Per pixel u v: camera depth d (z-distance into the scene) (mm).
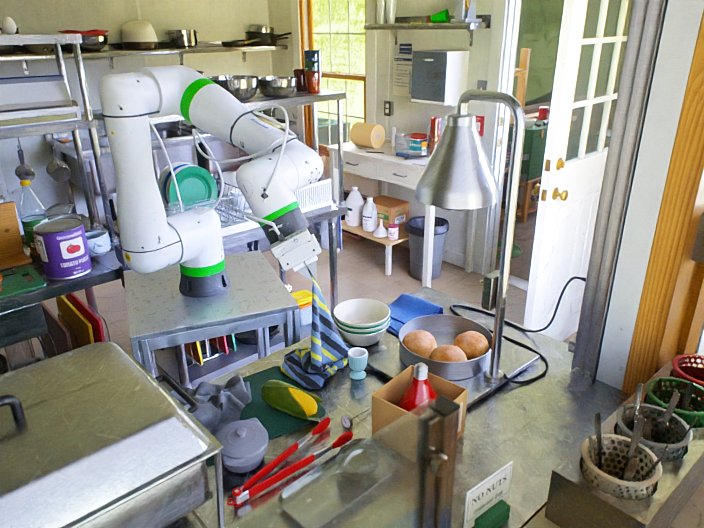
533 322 2888
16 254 2197
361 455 1096
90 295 2790
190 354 2666
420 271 4042
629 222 1183
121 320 3563
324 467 1078
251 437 1078
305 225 1288
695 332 1300
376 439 1150
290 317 1654
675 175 1093
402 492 1028
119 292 3939
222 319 1574
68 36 2008
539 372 1373
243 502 1011
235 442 1065
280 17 5097
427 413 575
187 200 2494
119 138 1386
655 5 1051
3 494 664
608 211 1221
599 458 955
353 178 4947
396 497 1017
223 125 1420
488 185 1179
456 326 1506
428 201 1197
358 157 4038
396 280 4065
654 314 1197
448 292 3874
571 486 913
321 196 2746
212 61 4995
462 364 1297
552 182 2603
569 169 2688
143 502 773
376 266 4304
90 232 2227
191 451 796
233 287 1763
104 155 3966
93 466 721
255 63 5280
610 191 1206
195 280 1689
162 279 1826
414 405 1101
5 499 662
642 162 1132
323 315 1352
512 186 1127
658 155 1106
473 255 4143
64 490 698
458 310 1673
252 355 2705
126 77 1364
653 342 1215
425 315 1612
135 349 1507
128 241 1488
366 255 4511
